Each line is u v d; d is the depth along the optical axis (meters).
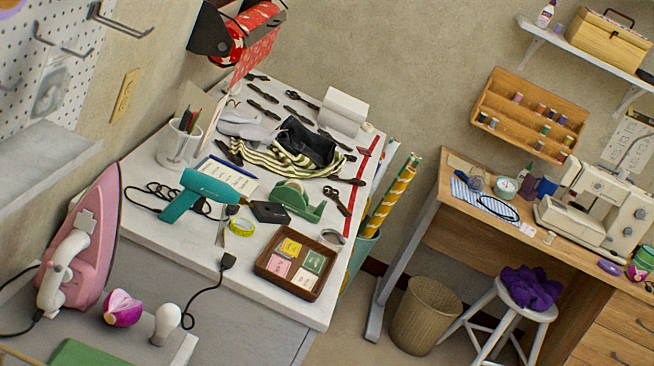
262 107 2.413
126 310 1.353
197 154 1.896
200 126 1.880
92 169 1.631
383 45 3.334
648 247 3.072
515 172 3.444
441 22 3.261
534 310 3.089
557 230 3.030
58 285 1.275
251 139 2.073
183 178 1.547
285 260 1.652
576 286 3.316
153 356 1.364
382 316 3.359
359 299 3.479
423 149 3.473
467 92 3.350
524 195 3.268
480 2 3.208
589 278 3.221
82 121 1.426
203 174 1.555
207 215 1.675
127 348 1.353
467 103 3.367
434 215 3.236
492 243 3.389
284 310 1.523
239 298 1.541
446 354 3.395
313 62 3.408
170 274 1.546
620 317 2.963
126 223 1.526
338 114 2.501
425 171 3.508
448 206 3.359
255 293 1.520
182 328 1.588
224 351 1.592
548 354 3.263
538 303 3.045
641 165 3.345
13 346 1.243
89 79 1.291
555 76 3.268
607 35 2.970
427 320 3.167
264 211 1.781
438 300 3.377
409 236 3.366
